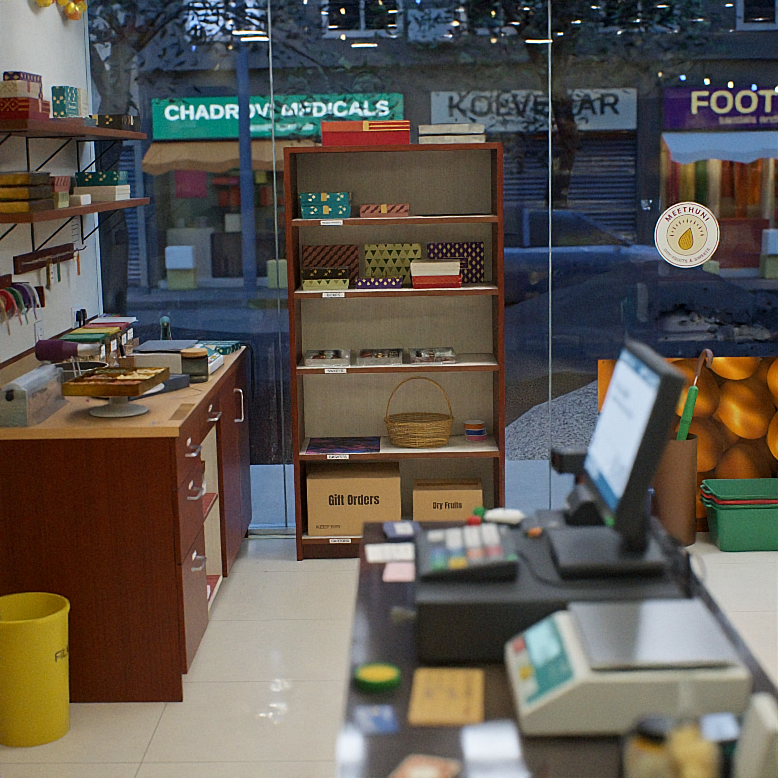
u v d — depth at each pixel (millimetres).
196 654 4655
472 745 1804
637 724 1621
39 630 3861
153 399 4573
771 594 5155
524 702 1833
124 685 4231
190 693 4308
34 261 4876
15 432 4096
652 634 1907
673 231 5901
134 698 4238
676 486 5759
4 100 3985
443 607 2083
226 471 5250
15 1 4757
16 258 4686
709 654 1824
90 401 4559
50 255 5011
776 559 5603
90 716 4138
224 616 5046
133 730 4029
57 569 4169
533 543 2386
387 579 2538
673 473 5752
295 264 5653
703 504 5774
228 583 5446
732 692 1801
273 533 6135
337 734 3975
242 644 4745
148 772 3744
